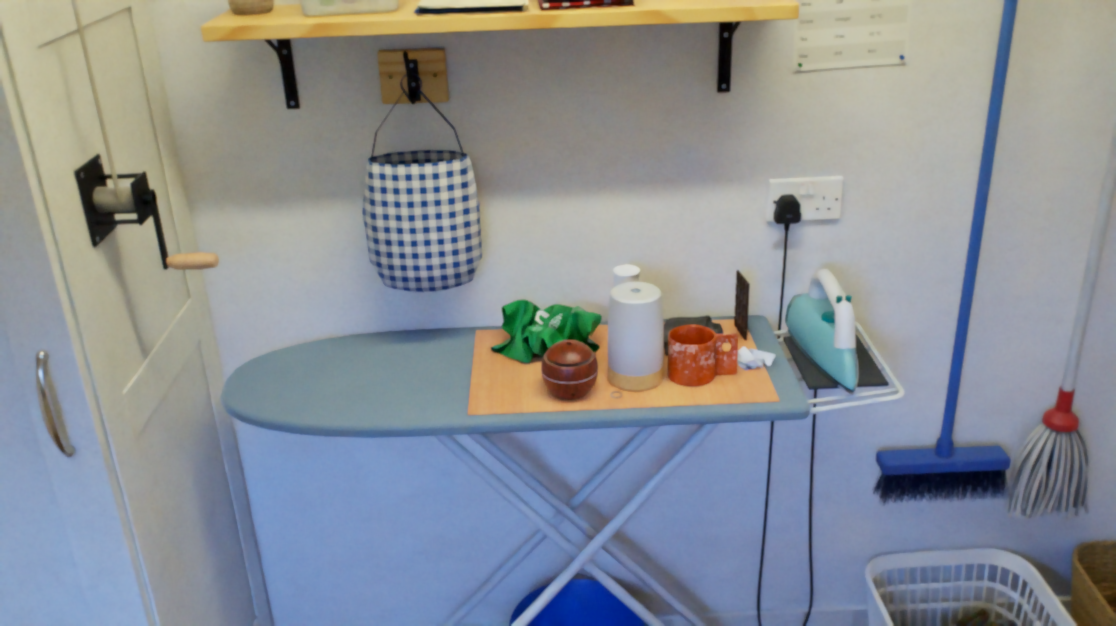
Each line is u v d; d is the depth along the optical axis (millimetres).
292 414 1762
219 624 2009
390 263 1860
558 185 1938
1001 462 2132
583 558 1948
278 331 2052
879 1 1808
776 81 1866
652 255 2006
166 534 1755
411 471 2206
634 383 1783
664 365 1874
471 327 2049
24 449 1522
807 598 2393
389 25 1607
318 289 2015
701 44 1833
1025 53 1858
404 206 1812
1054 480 2146
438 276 1869
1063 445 2112
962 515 2303
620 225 1977
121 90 1644
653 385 1795
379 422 1728
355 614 2371
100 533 1583
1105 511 2310
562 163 1920
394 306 2036
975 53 1855
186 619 1833
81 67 1503
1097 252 1956
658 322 1754
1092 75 1879
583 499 2123
